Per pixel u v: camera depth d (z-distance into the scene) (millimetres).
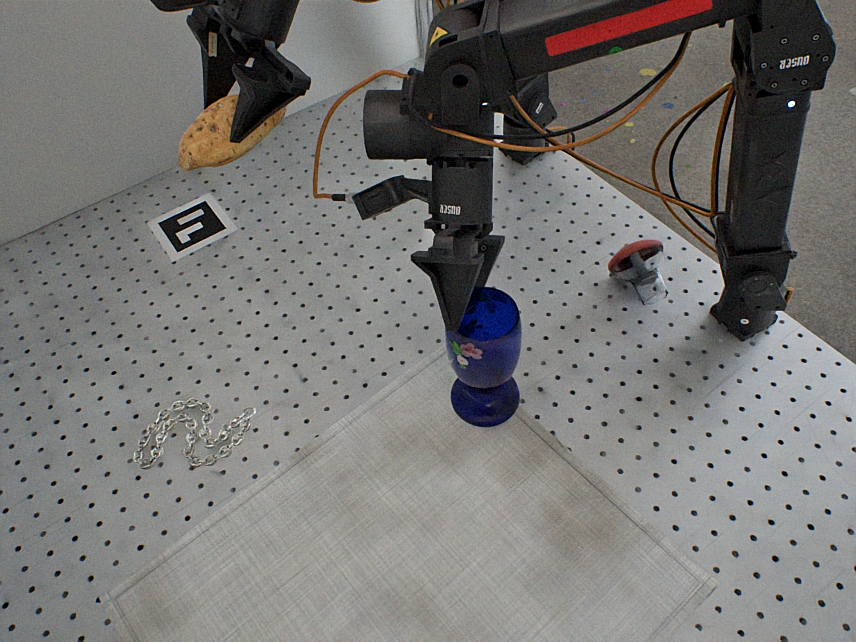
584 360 820
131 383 842
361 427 782
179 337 880
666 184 2203
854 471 716
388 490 734
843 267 1954
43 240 1005
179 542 714
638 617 642
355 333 866
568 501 714
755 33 522
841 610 637
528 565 678
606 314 859
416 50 1216
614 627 638
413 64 1216
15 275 965
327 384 823
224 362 852
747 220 687
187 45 980
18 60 869
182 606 675
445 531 703
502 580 670
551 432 770
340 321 887
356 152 1080
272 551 702
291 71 593
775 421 756
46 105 921
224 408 812
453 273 644
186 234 993
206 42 653
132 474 767
